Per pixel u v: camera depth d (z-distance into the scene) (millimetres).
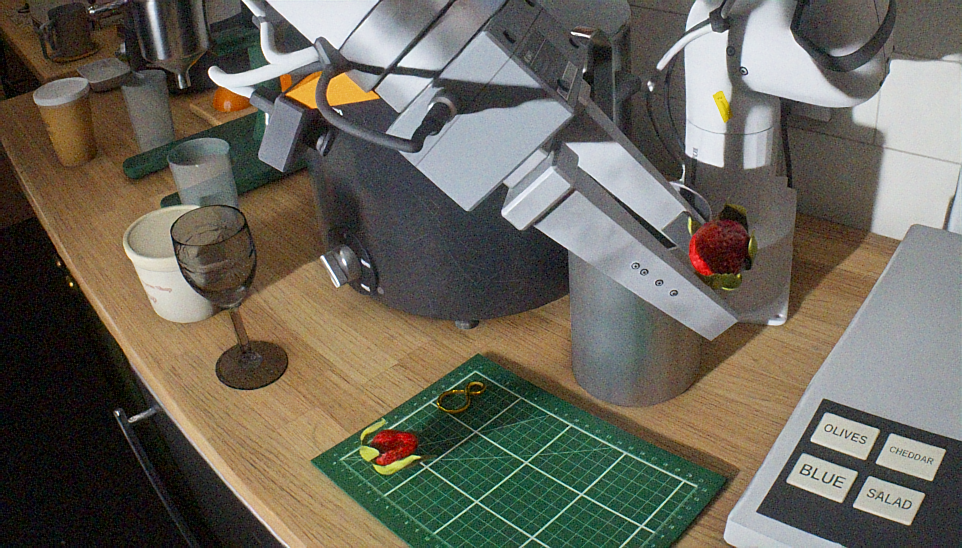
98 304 644
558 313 648
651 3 845
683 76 839
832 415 405
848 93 510
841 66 484
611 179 370
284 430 501
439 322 641
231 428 498
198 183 855
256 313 648
